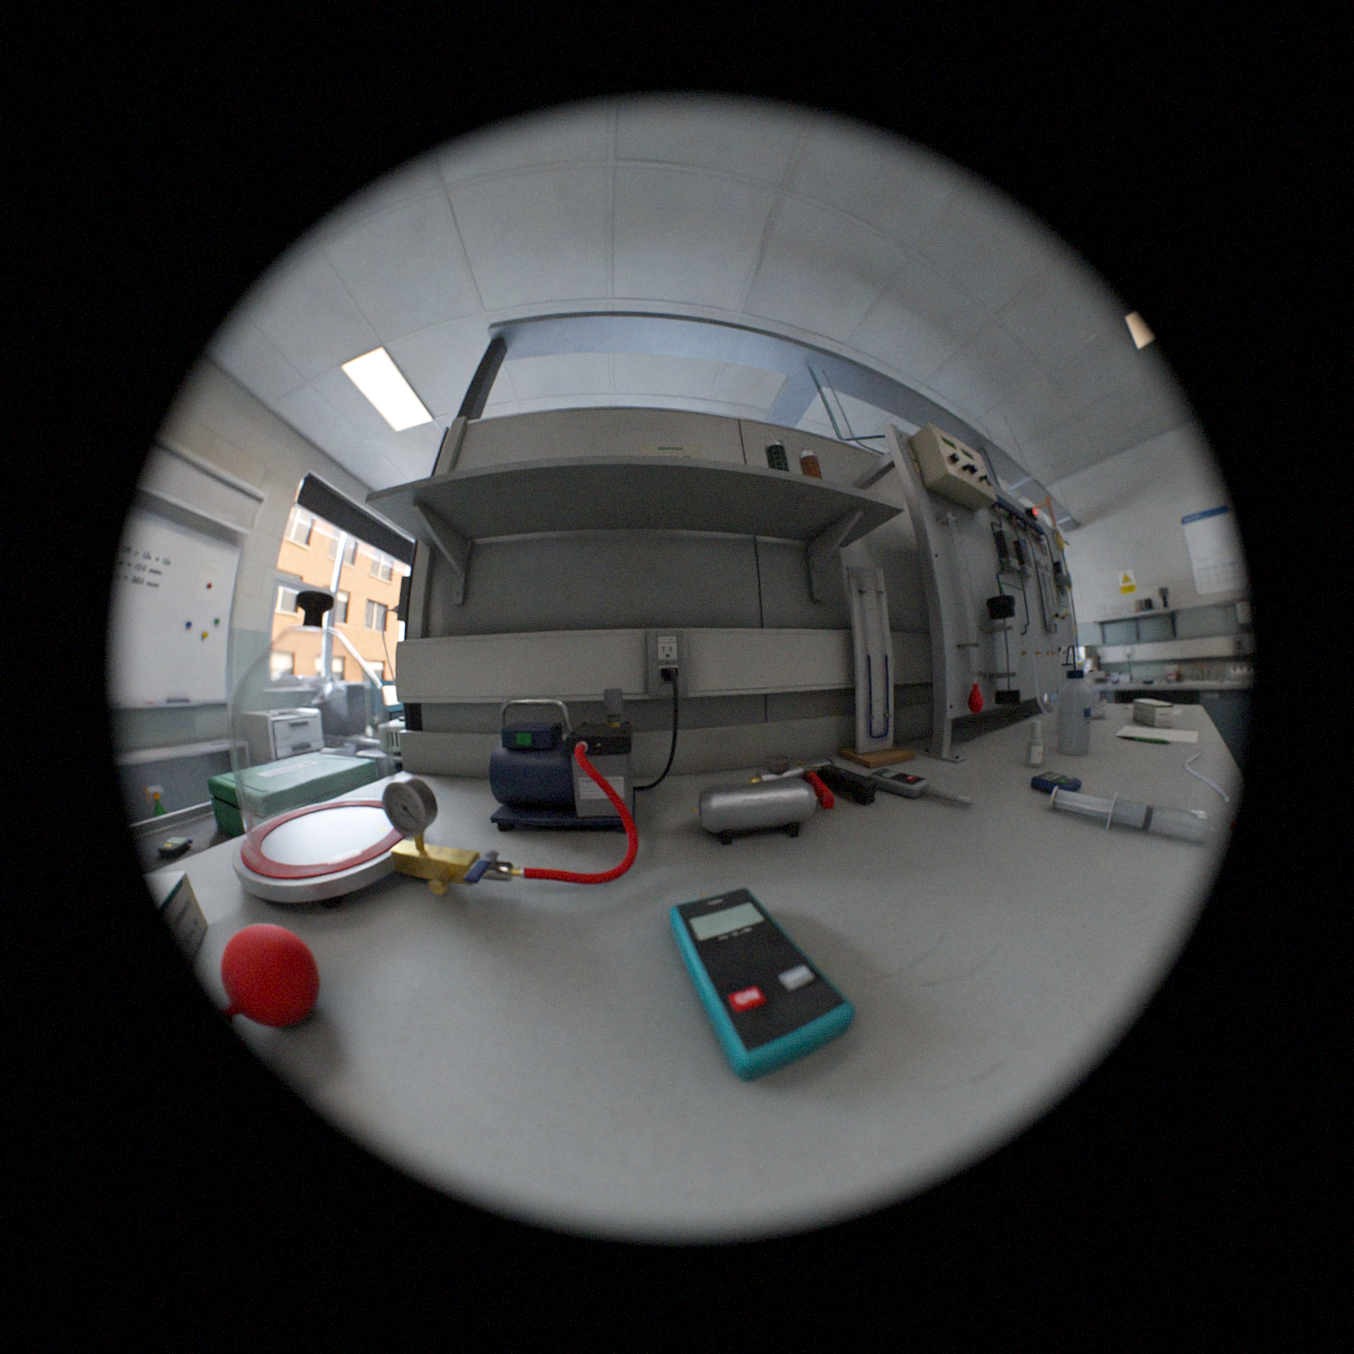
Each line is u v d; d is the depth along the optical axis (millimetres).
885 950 125
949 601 484
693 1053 80
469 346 811
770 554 643
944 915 134
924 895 163
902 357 894
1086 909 64
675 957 150
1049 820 177
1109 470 713
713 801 310
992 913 114
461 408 556
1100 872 79
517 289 603
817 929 161
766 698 627
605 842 313
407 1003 71
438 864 181
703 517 542
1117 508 756
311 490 987
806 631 596
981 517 534
